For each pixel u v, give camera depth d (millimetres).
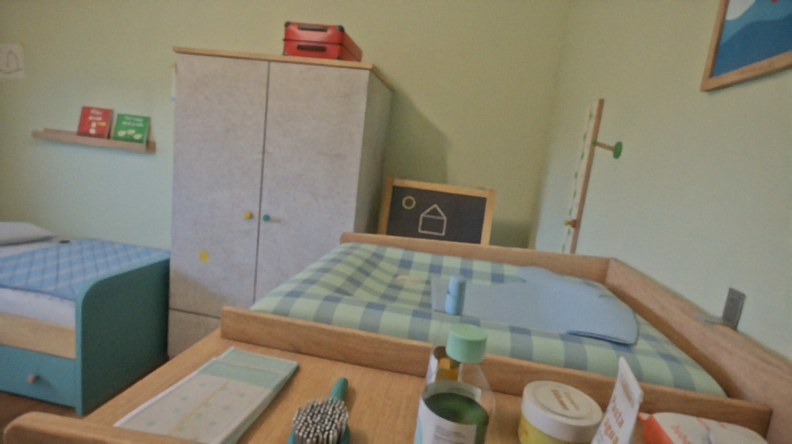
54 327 1609
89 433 279
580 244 1319
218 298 1944
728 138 650
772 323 513
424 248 1051
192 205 1896
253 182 1831
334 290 662
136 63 2438
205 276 1938
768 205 547
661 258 803
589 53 1533
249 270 1896
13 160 2675
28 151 2646
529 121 2127
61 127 2582
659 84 919
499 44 2098
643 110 984
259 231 1860
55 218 2686
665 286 774
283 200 1820
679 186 775
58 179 2640
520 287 855
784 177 527
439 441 296
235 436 368
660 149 871
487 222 1940
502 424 442
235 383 435
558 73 2053
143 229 2590
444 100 2181
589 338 571
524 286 866
